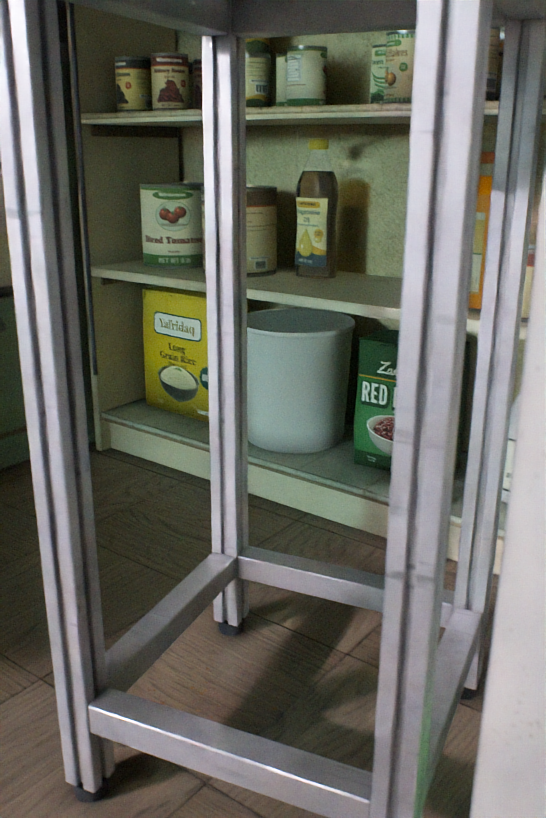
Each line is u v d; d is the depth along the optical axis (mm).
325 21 844
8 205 656
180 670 1084
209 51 905
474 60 477
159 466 1778
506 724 453
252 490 1634
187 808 854
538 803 453
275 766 730
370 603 1041
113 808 853
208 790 879
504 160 810
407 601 618
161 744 779
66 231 677
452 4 479
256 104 1573
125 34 1671
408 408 562
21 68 611
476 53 476
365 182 1607
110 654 891
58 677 810
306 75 1416
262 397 1566
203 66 914
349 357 1596
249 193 1535
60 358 693
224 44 895
